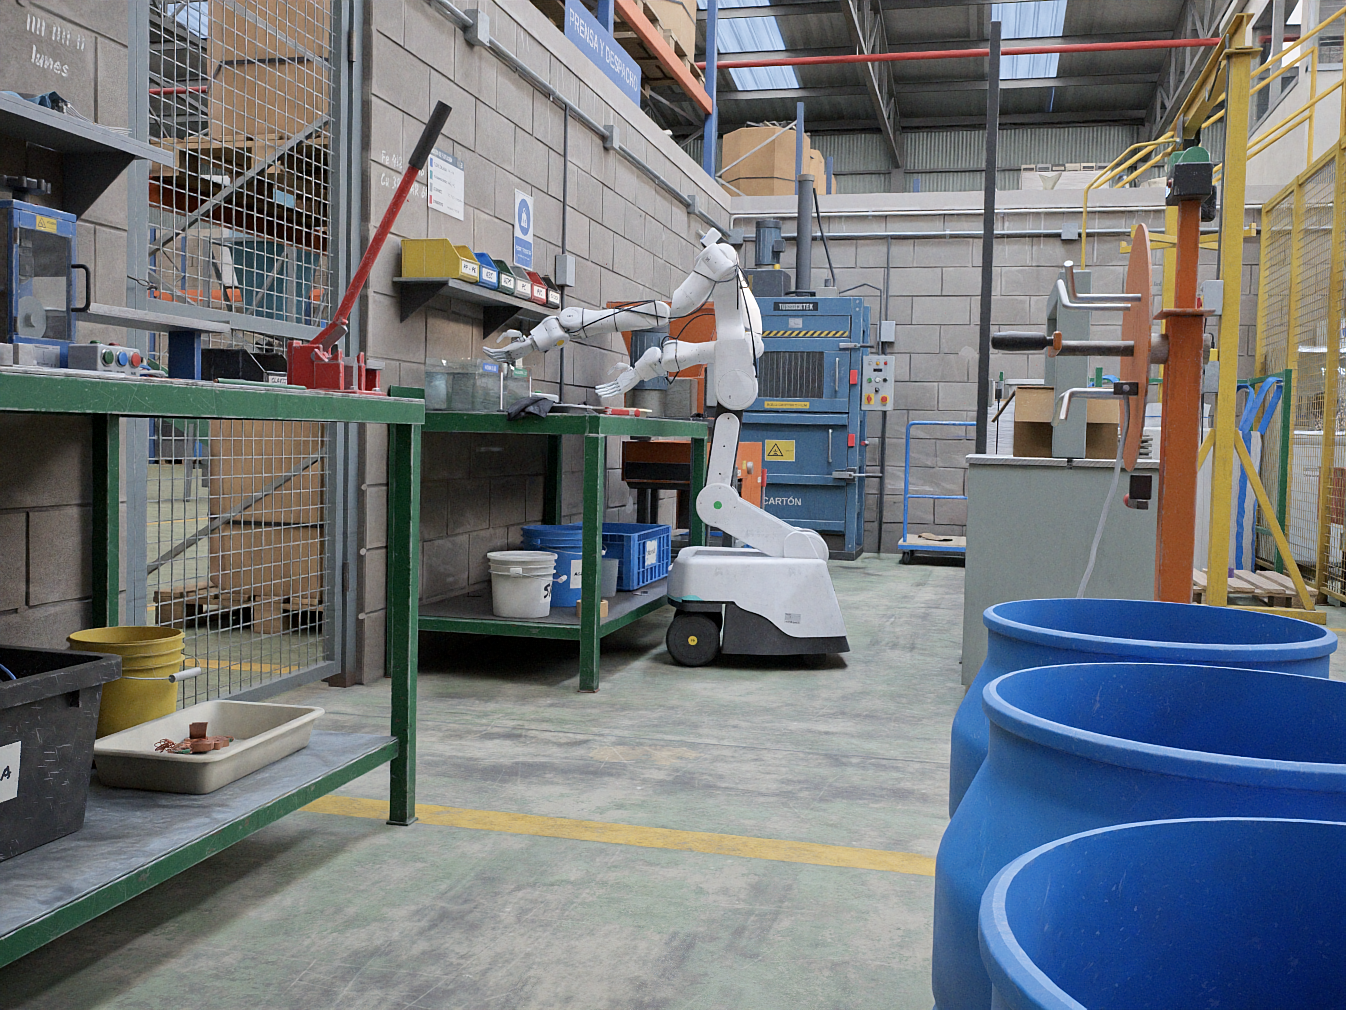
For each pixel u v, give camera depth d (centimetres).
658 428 459.5
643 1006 178.5
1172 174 192.4
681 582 439.9
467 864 235.3
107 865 178.3
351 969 188.4
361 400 231.4
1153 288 857.6
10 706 172.9
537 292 472.2
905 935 206.4
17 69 248.7
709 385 549.1
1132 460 193.0
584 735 338.2
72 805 190.6
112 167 258.7
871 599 642.7
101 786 216.9
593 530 391.5
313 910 211.1
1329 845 61.2
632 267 679.6
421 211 426.5
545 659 450.3
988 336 458.1
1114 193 860.7
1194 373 193.1
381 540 406.0
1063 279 366.0
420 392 426.9
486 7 473.9
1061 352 199.1
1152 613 147.7
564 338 439.6
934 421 809.0
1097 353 197.9
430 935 201.8
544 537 434.6
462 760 309.5
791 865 239.0
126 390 168.1
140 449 294.8
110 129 249.6
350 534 392.2
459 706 370.1
